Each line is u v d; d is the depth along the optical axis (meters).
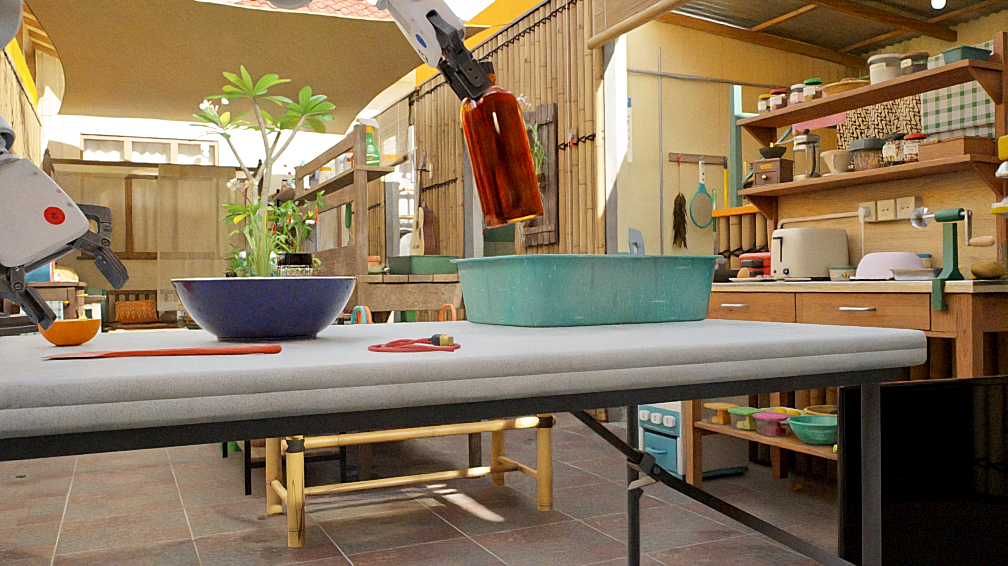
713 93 5.833
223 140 9.238
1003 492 1.677
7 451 0.663
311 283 1.023
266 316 1.017
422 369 0.784
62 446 0.680
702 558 2.398
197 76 6.362
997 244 2.492
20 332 1.316
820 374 1.038
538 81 5.374
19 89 6.636
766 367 0.963
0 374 0.696
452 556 2.449
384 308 3.427
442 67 1.092
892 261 2.525
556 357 0.846
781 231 2.947
